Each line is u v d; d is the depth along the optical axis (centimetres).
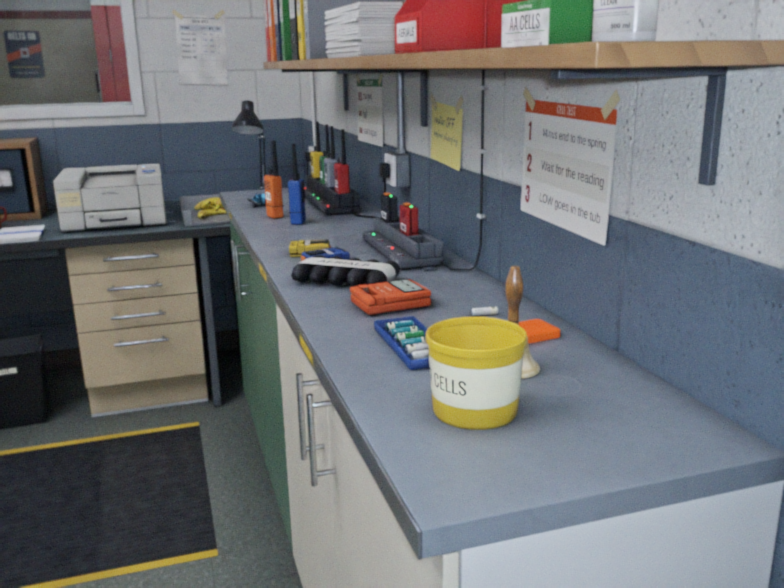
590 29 103.1
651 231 109.1
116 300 290.5
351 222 222.4
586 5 101.9
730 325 95.4
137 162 339.4
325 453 137.3
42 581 207.2
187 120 340.9
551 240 137.4
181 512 238.2
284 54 230.5
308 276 160.3
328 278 155.9
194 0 328.4
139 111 332.6
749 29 87.5
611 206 117.8
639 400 102.5
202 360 306.2
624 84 111.4
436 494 81.1
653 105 105.4
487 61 92.4
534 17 103.7
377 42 161.9
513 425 96.1
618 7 85.5
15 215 307.7
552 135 132.6
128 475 260.5
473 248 172.7
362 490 110.5
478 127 163.2
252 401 272.1
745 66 88.8
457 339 103.2
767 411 90.8
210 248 359.7
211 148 347.4
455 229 182.3
